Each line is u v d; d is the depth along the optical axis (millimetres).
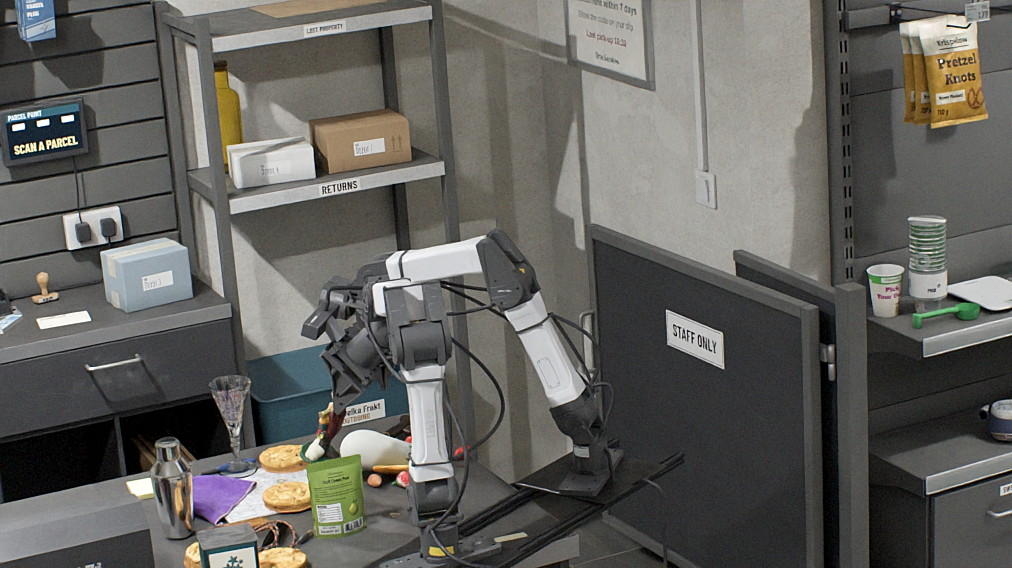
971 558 4875
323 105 5444
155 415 5423
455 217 5253
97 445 5234
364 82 5479
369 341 3548
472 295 5770
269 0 5310
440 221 5673
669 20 4987
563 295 5843
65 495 3825
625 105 5282
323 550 3507
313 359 5560
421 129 5583
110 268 5020
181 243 5344
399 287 3272
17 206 5127
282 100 5391
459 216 5694
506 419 5912
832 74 4766
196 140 5315
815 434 4567
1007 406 4973
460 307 5320
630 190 5346
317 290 5563
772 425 4710
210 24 5054
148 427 5423
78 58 5106
